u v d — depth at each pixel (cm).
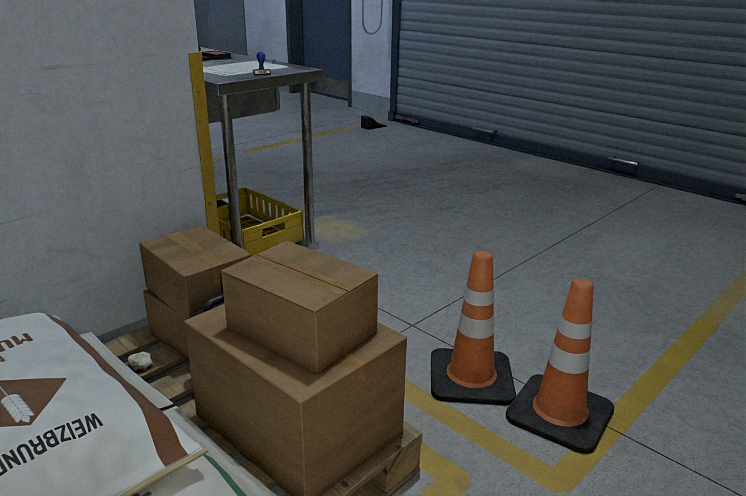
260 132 494.1
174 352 191.7
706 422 185.8
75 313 188.1
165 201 198.3
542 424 180.9
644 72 377.8
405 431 160.6
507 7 431.8
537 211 343.1
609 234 315.0
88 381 125.2
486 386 196.9
